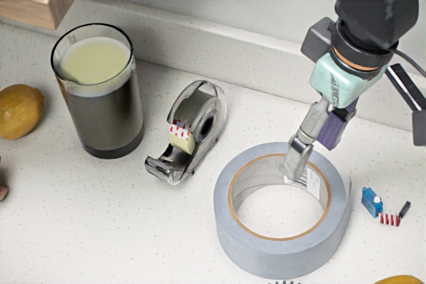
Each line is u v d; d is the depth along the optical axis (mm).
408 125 894
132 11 914
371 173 878
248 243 794
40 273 841
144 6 916
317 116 711
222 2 872
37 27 993
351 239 842
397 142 896
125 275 835
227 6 873
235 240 797
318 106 708
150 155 905
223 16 887
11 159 912
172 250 847
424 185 868
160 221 864
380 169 880
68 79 837
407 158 885
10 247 858
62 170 901
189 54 933
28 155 913
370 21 639
